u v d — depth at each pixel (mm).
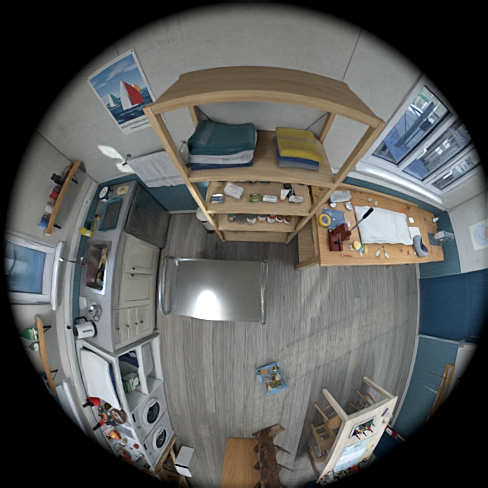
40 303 447
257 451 931
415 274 1858
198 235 2019
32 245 402
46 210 492
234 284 1148
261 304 1112
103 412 556
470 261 701
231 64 392
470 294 657
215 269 1175
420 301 1723
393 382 1354
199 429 1259
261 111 686
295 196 1059
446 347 800
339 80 399
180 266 1178
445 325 1016
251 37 251
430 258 1128
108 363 743
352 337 1663
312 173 720
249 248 1977
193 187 805
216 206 1108
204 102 323
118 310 1038
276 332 1718
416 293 1768
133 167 909
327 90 321
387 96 364
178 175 1103
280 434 1247
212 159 668
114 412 568
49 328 467
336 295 1821
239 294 1130
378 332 1653
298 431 1251
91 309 804
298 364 1599
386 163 891
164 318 1739
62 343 558
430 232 1220
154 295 1784
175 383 1494
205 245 1985
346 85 386
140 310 1379
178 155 570
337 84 363
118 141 725
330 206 1251
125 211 1129
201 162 681
